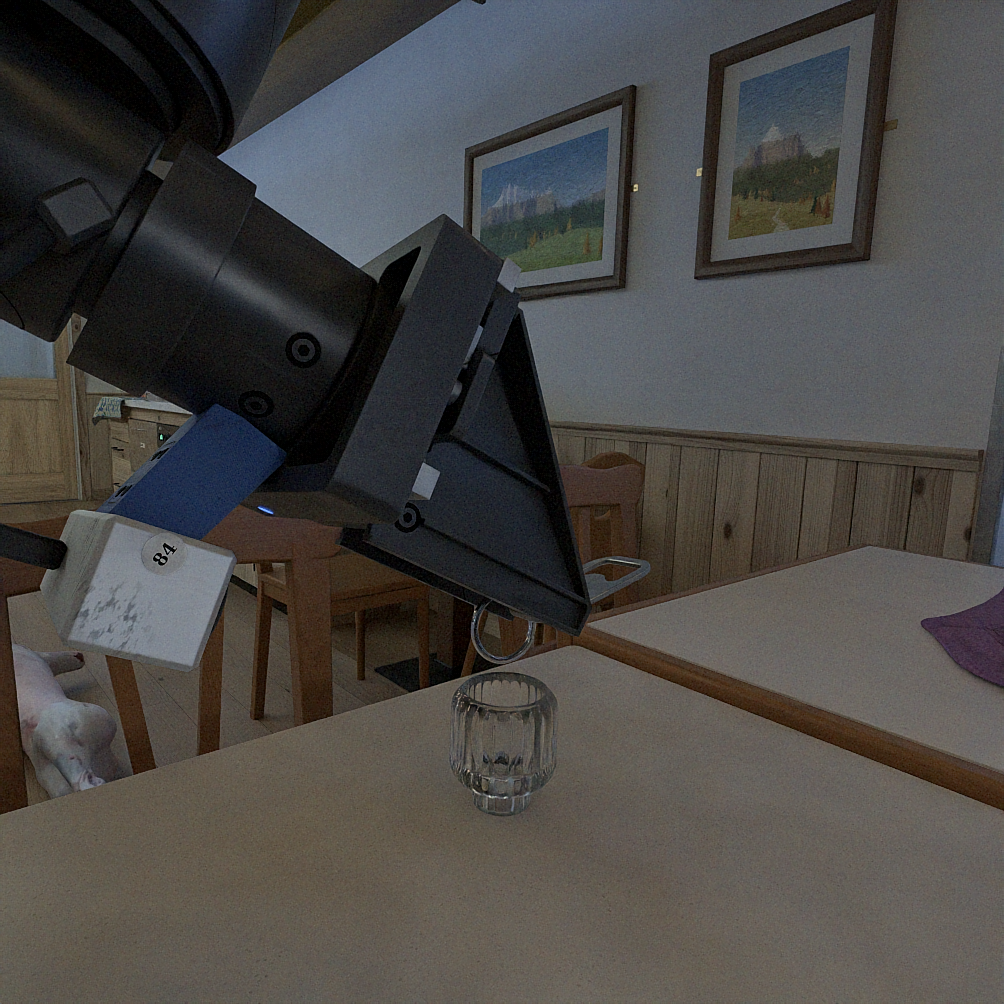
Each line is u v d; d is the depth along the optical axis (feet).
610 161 7.724
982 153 5.198
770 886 1.295
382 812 1.485
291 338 0.548
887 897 1.275
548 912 1.213
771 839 1.433
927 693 2.076
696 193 6.999
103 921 1.163
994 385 5.258
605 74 7.720
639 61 7.376
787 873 1.332
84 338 0.506
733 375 6.857
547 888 1.272
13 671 2.258
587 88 7.923
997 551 5.489
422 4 9.540
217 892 1.237
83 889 1.235
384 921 1.181
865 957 1.135
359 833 1.413
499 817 1.480
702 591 3.116
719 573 7.091
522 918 1.197
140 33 0.506
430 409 0.533
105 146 0.477
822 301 6.158
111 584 0.429
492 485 0.690
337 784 1.585
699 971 1.098
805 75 6.078
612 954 1.126
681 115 7.055
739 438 6.727
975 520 5.422
